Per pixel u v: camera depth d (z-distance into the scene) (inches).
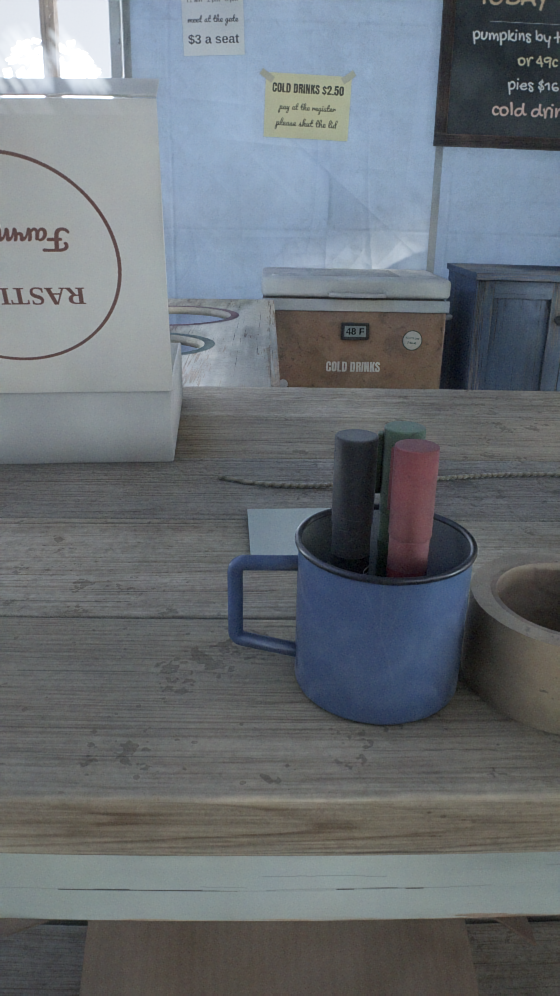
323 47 98.23
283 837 12.55
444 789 12.49
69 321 24.58
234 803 12.25
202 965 24.51
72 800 12.19
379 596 12.94
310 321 93.99
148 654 16.13
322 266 109.05
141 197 21.90
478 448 30.16
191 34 97.27
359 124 101.93
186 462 27.96
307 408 35.51
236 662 15.91
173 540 21.56
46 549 20.85
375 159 103.68
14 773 12.65
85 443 27.40
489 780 12.69
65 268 23.27
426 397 37.95
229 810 12.30
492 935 33.55
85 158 20.98
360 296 91.80
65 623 17.24
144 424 27.33
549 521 23.44
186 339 63.02
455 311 103.95
